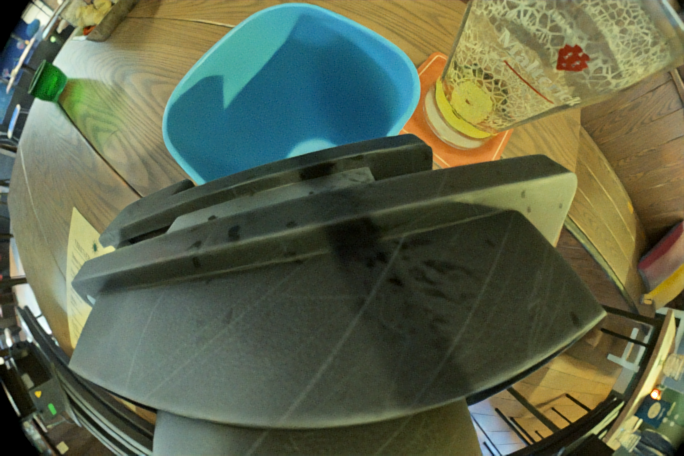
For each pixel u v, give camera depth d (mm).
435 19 160
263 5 150
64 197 128
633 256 533
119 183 137
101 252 133
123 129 138
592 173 511
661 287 474
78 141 131
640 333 1055
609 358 978
